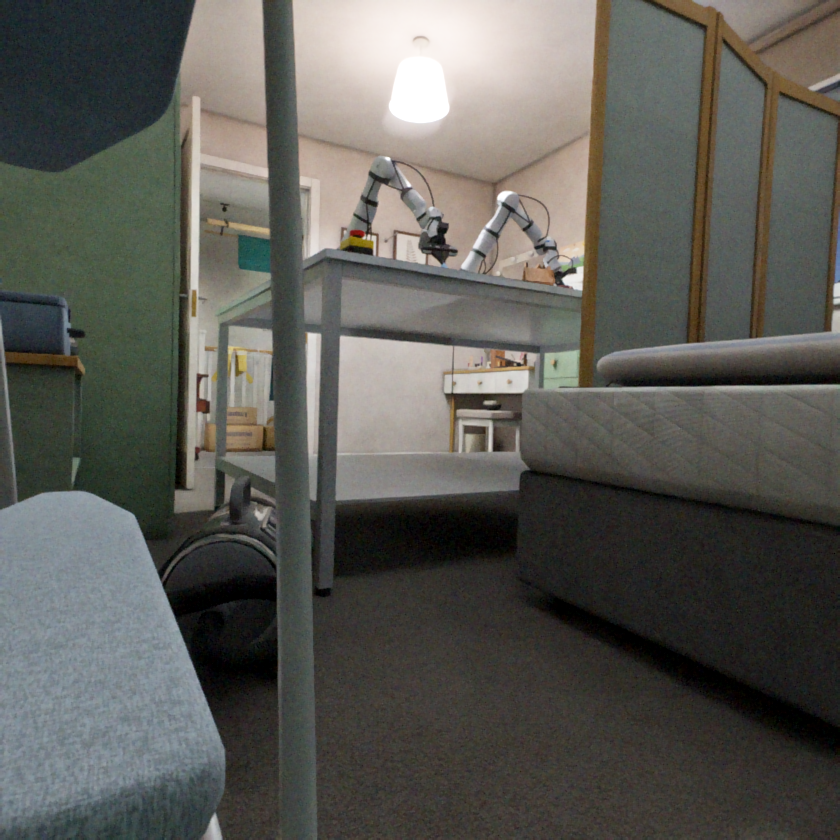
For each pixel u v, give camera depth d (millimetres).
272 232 146
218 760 137
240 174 4063
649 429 1114
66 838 113
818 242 2313
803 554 886
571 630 1313
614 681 1079
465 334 2930
